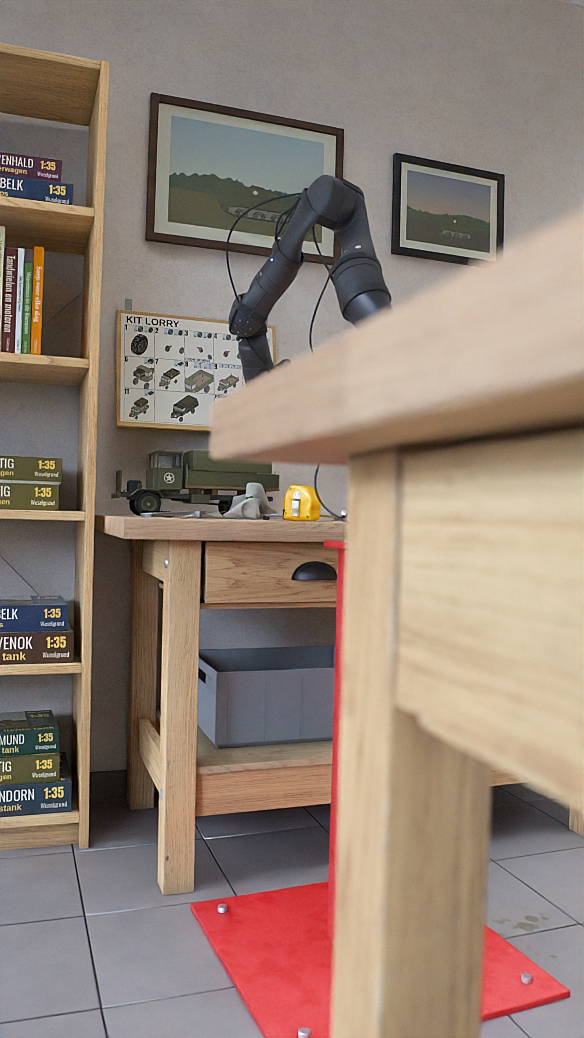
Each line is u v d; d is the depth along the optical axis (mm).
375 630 421
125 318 2106
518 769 327
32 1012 1189
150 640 2053
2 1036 1129
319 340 2303
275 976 1291
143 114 2126
